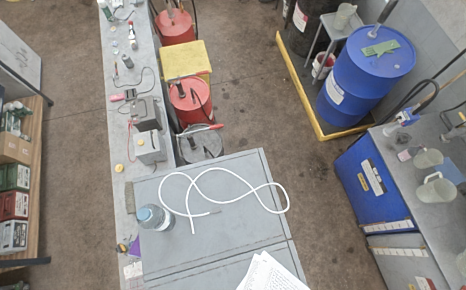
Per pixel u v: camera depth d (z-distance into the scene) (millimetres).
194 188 808
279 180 2668
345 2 2416
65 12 3579
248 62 3267
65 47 3334
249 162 843
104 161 2730
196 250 738
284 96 3072
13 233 2124
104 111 2968
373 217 2153
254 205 789
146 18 2347
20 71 2747
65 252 2381
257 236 754
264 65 3251
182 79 2232
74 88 3088
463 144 1863
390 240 1996
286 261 729
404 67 1985
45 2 3653
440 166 1795
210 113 2391
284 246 744
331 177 2686
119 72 2107
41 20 3516
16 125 2627
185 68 2365
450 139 1845
